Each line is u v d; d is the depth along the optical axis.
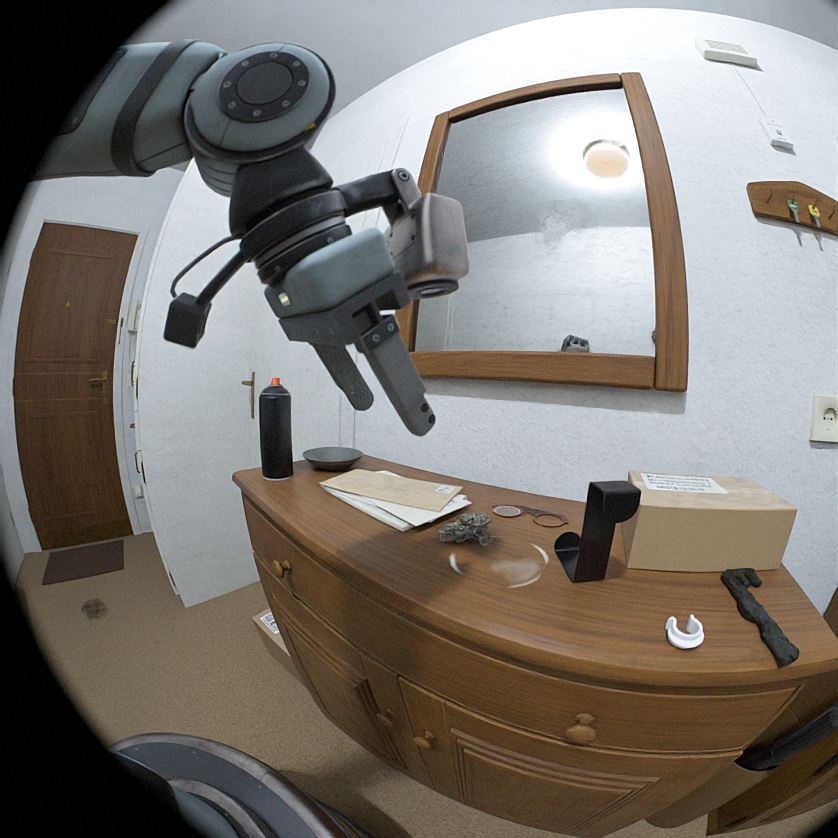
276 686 0.508
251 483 0.379
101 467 0.595
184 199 0.531
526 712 0.185
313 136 0.089
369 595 0.253
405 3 0.332
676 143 0.388
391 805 0.225
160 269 0.546
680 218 0.410
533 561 0.294
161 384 0.646
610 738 0.151
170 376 0.684
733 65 0.256
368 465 0.601
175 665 0.306
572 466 0.509
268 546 0.367
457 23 0.479
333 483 0.423
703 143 0.364
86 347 0.469
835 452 0.306
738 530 0.233
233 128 0.052
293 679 0.575
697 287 0.411
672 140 0.391
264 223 0.094
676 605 0.201
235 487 0.993
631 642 0.166
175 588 0.584
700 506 0.250
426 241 0.162
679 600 0.208
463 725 0.218
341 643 0.298
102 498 0.568
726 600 0.191
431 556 0.288
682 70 0.333
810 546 0.318
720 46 0.230
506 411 0.556
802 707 0.161
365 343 0.139
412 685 0.245
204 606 0.680
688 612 0.188
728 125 0.328
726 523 0.238
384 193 0.157
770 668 0.099
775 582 0.193
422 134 0.643
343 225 0.130
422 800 0.266
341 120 0.868
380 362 0.151
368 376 0.703
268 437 0.408
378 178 0.151
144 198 0.572
